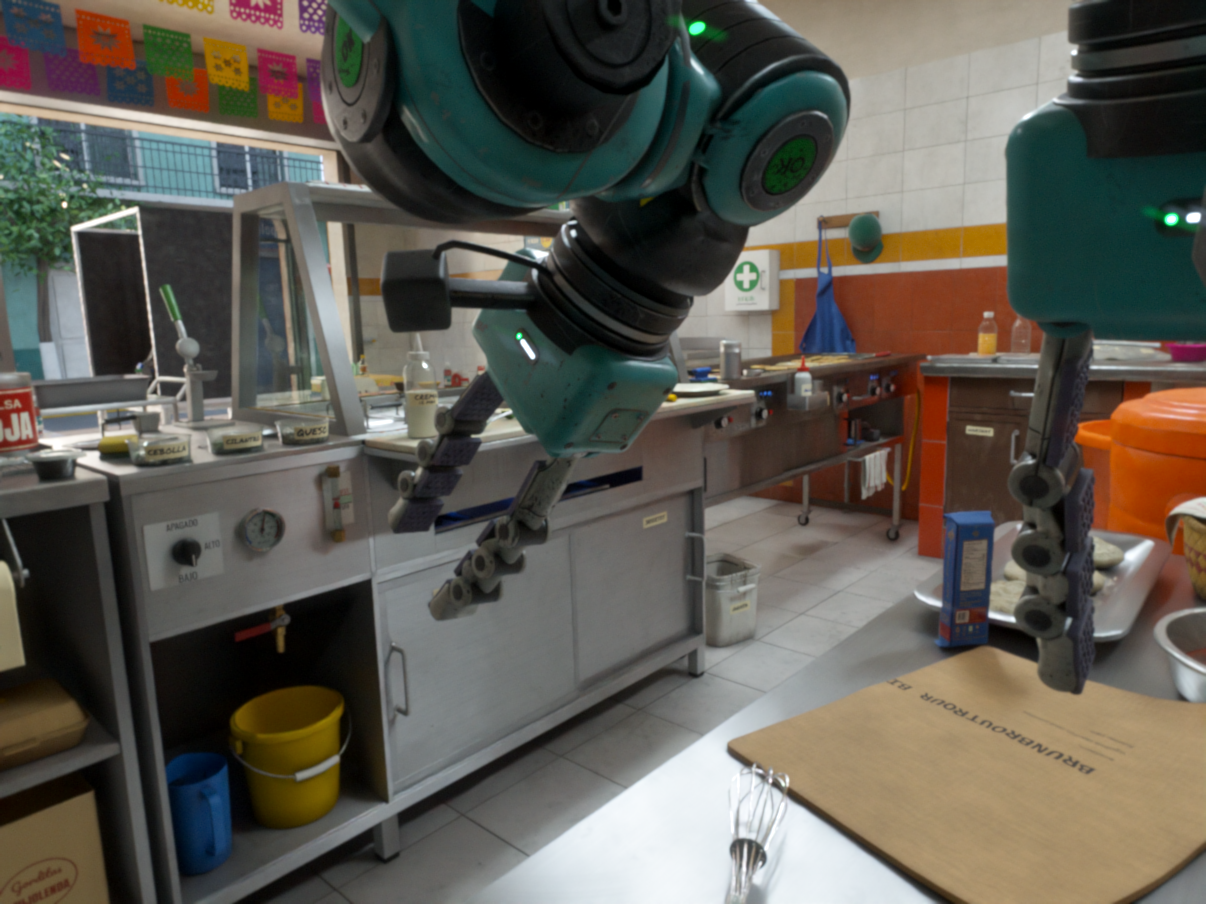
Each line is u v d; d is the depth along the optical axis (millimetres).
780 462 2979
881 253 4289
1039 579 252
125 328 5436
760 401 2790
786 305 4707
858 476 4554
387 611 1665
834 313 4443
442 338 6956
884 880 400
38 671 1601
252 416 1881
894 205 4208
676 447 2348
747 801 468
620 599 2270
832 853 421
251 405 1947
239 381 1905
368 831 1827
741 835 438
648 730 2236
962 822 437
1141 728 522
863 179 4298
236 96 5410
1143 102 166
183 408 4650
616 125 227
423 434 1545
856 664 645
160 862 1404
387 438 1566
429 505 437
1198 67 159
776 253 4661
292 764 1585
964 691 586
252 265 1836
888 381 3589
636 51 201
